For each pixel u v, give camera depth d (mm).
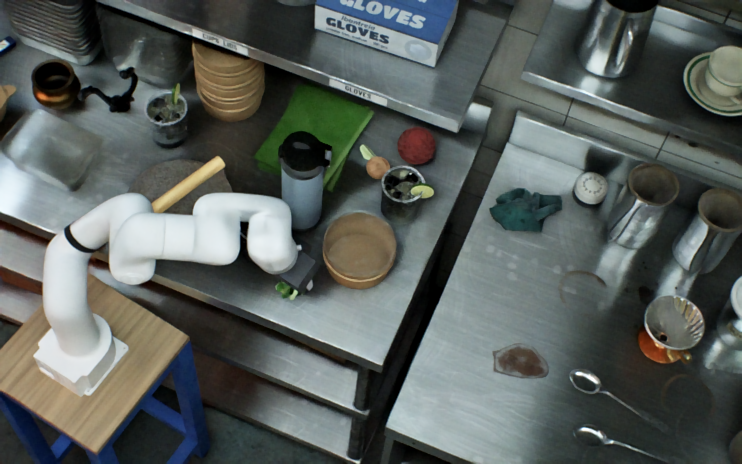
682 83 1874
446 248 2893
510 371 2112
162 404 2820
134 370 2256
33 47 2428
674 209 2320
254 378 2836
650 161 2255
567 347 2145
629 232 2217
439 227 2264
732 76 1865
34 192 2251
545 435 2052
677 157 2247
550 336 2155
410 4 1954
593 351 2144
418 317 2950
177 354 2292
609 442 2037
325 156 2053
